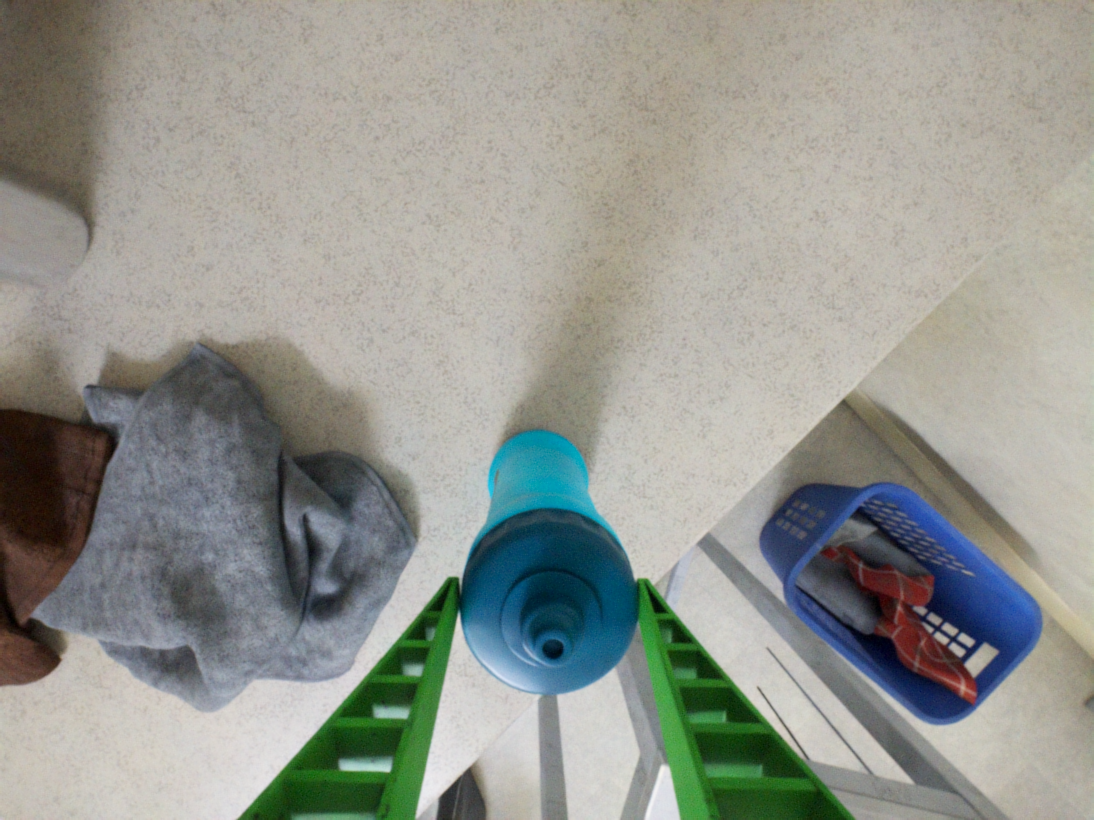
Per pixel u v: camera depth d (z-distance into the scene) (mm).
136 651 322
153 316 330
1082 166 472
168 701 358
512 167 327
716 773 114
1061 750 1398
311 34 316
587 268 335
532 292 335
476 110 323
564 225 331
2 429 316
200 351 329
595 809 1379
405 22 316
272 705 360
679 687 121
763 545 1270
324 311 333
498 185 328
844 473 1301
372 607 328
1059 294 594
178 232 325
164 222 325
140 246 326
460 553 352
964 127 332
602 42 320
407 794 106
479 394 341
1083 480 826
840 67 326
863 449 1296
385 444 343
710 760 112
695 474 351
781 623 695
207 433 307
